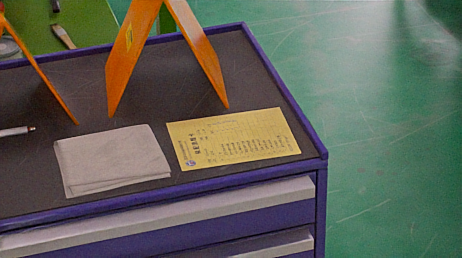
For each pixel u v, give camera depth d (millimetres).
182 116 2278
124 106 2308
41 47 3621
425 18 4164
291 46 4031
